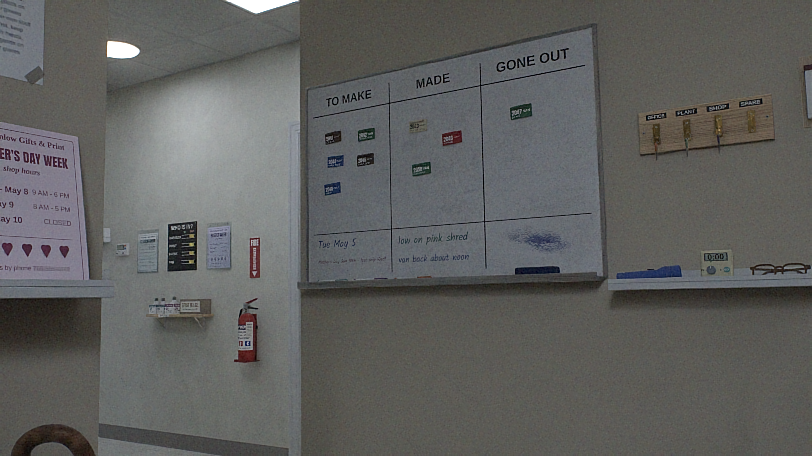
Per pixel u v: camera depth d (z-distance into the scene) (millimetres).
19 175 1186
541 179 2170
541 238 2156
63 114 1279
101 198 1331
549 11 2210
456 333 2304
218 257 4802
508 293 2215
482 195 2276
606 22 2108
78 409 1264
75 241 1243
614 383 2018
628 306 2013
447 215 2340
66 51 1292
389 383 2429
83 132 1309
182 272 4997
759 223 1847
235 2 3975
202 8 4044
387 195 2476
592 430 2042
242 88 4806
